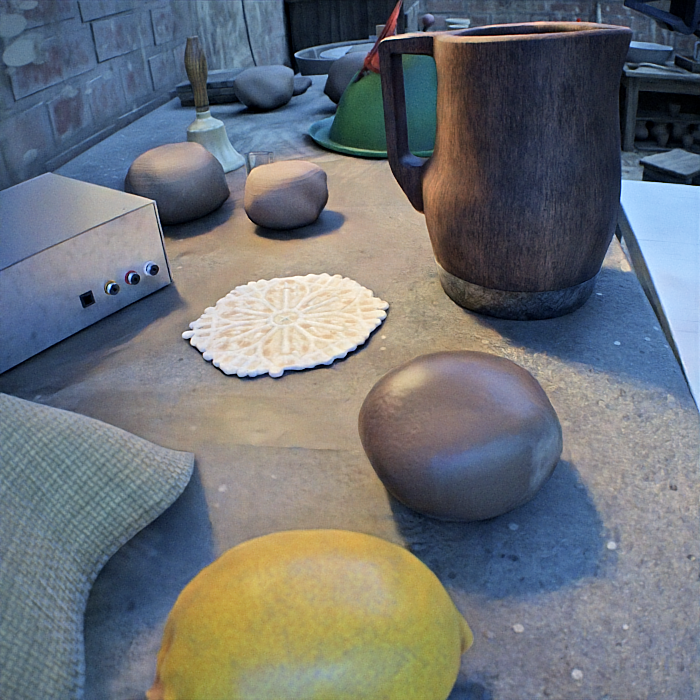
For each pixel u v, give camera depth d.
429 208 0.397
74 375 0.391
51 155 0.868
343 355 0.379
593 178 0.342
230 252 0.527
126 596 0.249
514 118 0.327
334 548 0.176
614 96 0.333
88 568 0.230
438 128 0.377
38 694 0.167
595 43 0.307
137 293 0.461
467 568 0.249
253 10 1.713
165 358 0.399
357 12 2.008
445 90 0.354
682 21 0.557
